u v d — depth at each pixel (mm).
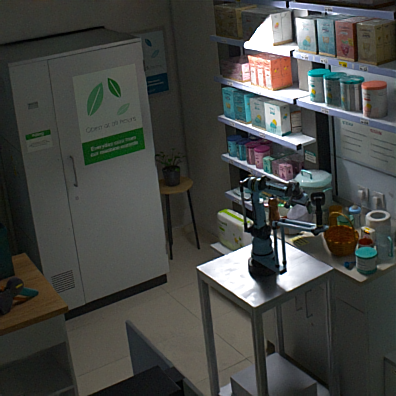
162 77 5506
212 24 5000
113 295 4734
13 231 4889
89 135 4506
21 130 4252
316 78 3707
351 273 3228
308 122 4015
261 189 3202
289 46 3940
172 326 4395
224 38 4371
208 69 5154
